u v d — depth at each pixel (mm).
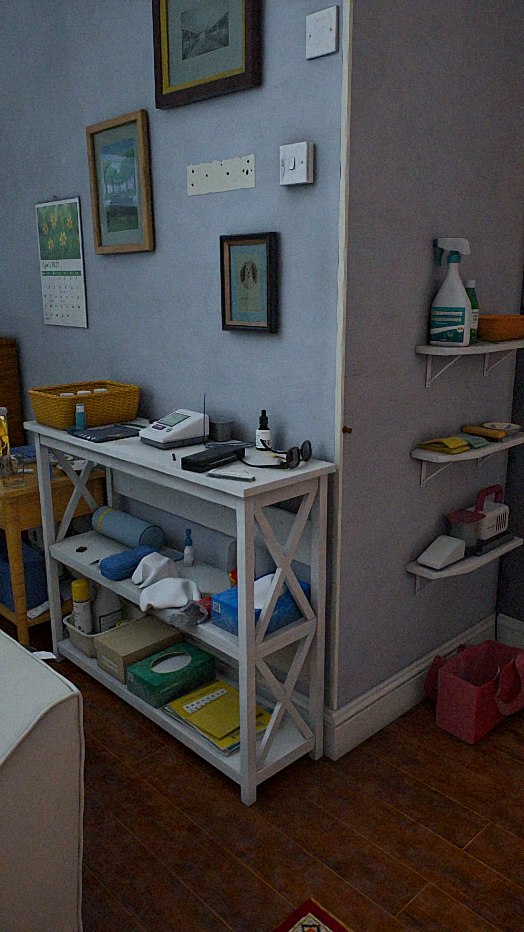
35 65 2421
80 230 2390
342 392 1709
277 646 1746
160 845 1651
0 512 2367
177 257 2060
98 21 2129
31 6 2374
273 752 1853
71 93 2297
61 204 2446
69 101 2313
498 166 1998
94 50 2168
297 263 1735
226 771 1822
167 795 1810
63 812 1227
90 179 2259
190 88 1852
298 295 1751
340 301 1658
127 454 1839
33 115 2488
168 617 1824
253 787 1770
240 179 1821
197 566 2154
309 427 1804
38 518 2401
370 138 1616
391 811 1752
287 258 1755
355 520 1834
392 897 1510
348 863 1598
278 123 1699
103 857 1618
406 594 2067
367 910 1480
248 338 1907
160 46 1908
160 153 2032
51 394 2272
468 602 2338
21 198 2653
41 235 2580
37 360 2791
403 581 2044
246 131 1778
